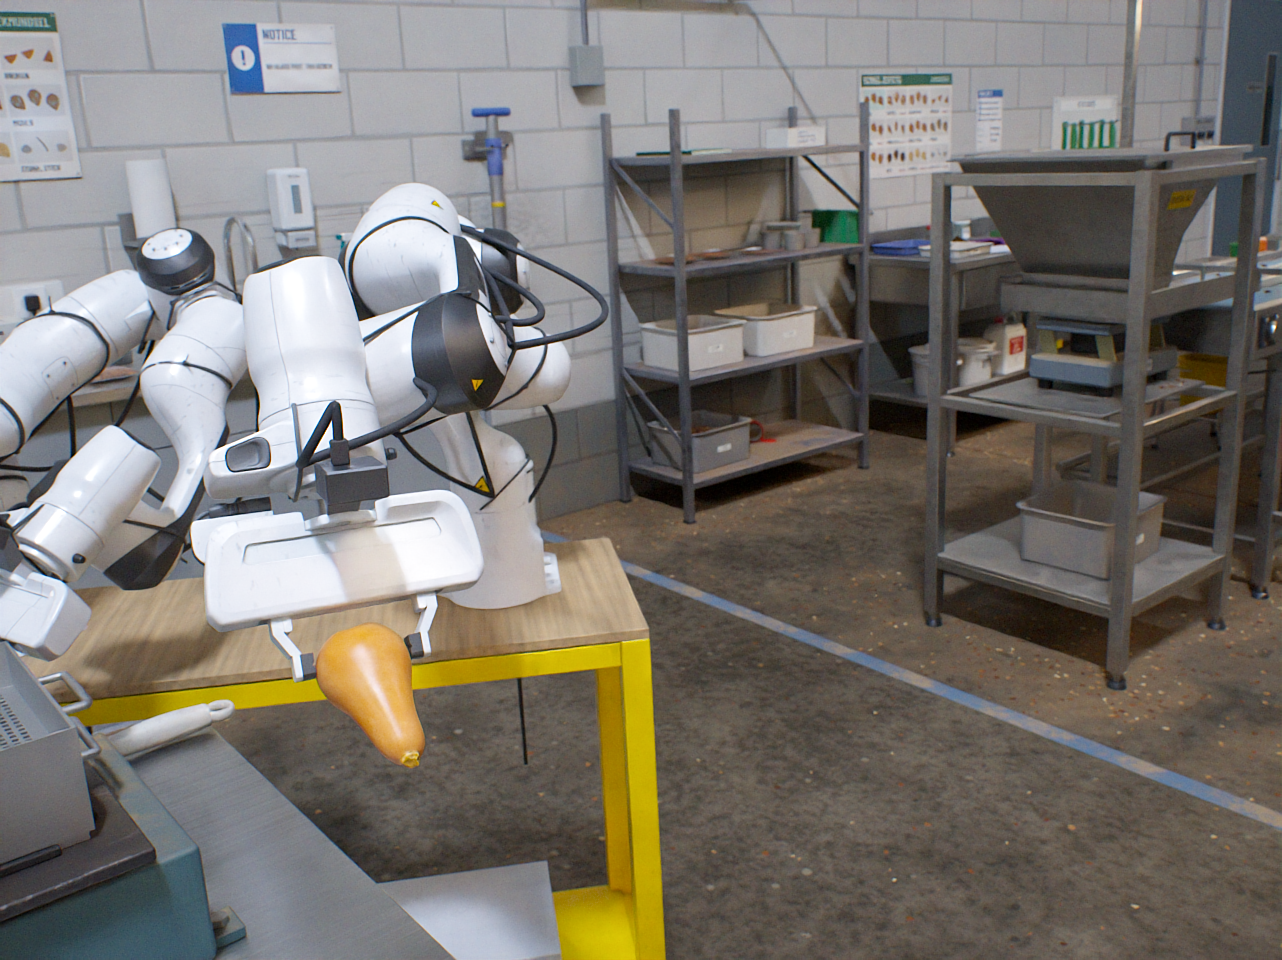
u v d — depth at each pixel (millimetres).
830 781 2712
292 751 2962
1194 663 3201
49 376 1593
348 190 3901
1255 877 2305
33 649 1219
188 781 1349
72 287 3422
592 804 2664
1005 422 5802
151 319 1678
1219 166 2938
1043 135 6288
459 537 906
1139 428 2902
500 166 4138
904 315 5820
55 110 3309
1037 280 3280
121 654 1612
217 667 1557
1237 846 2404
